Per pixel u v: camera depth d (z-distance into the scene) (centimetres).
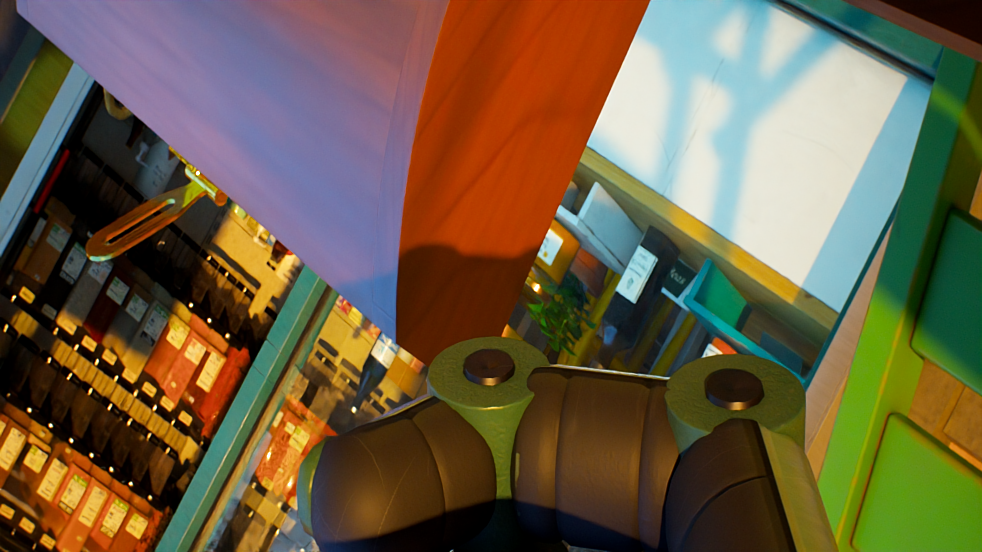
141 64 44.8
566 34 36.4
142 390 758.7
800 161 306.4
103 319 717.5
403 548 18.4
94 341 718.7
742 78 319.6
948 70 98.5
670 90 328.2
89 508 726.6
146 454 797.2
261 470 782.1
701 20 329.6
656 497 18.5
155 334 732.5
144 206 44.3
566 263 348.2
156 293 732.1
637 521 18.7
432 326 36.3
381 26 36.3
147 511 747.5
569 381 19.0
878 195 295.2
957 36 47.0
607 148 332.2
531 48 36.0
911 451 100.8
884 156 297.0
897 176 294.3
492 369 19.3
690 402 18.6
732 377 18.8
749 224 308.1
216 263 741.1
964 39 46.8
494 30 35.5
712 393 18.6
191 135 42.8
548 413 18.8
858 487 102.3
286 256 804.9
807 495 17.4
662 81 330.0
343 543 18.3
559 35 36.3
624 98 333.9
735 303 324.6
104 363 736.9
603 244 343.3
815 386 266.5
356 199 36.7
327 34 37.8
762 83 316.6
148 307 729.5
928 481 100.0
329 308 358.1
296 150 38.6
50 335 754.6
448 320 36.5
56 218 694.2
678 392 18.7
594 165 332.9
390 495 18.3
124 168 754.4
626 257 347.2
